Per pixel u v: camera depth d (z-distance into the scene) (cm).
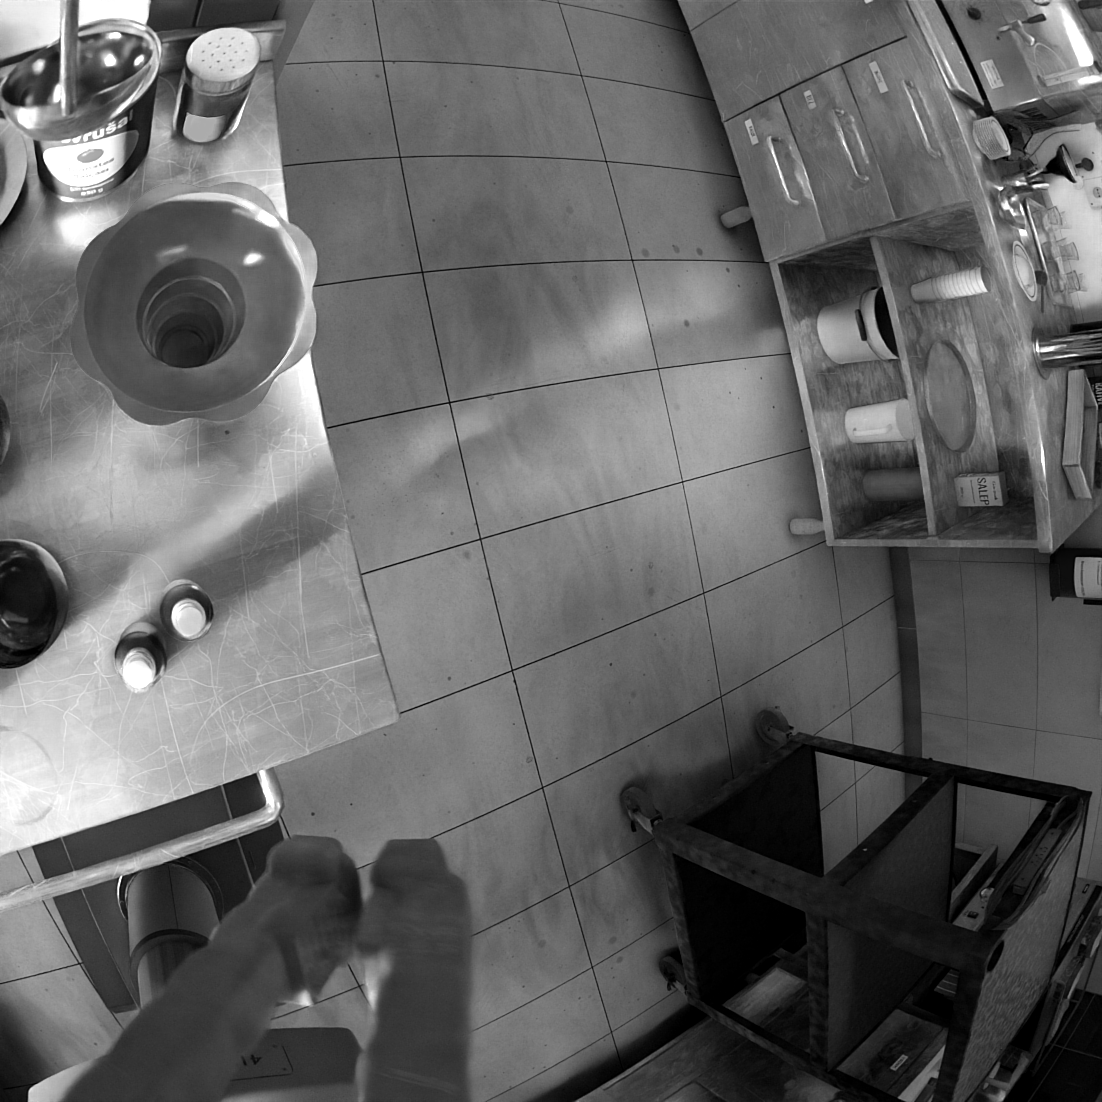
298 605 51.2
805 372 187.8
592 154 170.1
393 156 141.0
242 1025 9.2
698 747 192.7
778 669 209.7
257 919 11.9
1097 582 160.1
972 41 120.6
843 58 135.7
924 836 144.0
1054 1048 164.8
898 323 160.0
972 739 226.4
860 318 174.8
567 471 167.9
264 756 49.6
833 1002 129.5
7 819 37.7
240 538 48.7
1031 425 130.8
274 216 36.7
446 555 152.2
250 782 115.3
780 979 192.0
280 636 50.4
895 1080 132.8
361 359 140.5
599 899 176.1
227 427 47.8
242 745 48.7
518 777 162.5
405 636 147.5
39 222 37.7
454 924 12.4
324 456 52.0
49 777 40.1
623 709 178.2
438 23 143.7
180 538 46.2
